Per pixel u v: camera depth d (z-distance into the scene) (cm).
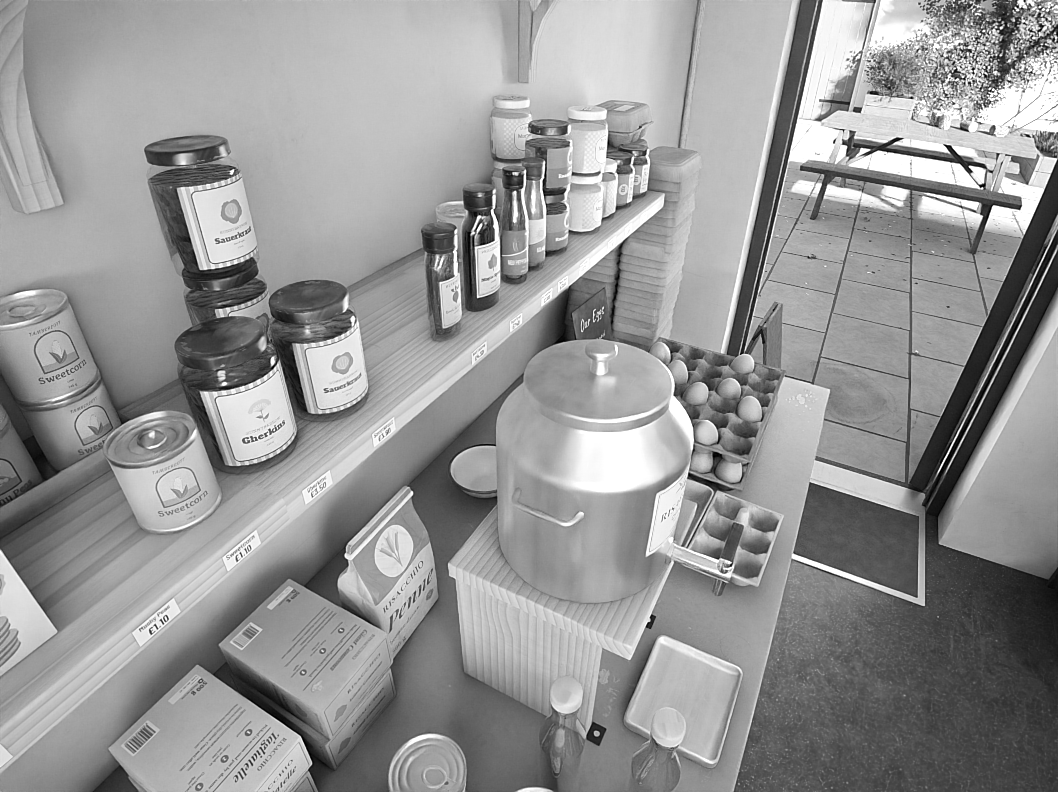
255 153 59.5
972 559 210.9
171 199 47.4
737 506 95.8
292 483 46.7
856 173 477.3
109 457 38.8
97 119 46.0
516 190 71.8
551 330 139.6
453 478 97.2
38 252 44.9
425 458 105.5
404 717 69.7
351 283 77.1
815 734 160.5
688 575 87.4
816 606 194.8
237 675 66.7
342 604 72.6
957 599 196.7
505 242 74.5
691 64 174.6
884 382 306.3
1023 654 179.5
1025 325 183.3
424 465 105.9
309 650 64.1
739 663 75.9
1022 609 193.1
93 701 59.5
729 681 73.5
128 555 40.4
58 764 57.6
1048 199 175.7
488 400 121.0
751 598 84.1
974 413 205.4
